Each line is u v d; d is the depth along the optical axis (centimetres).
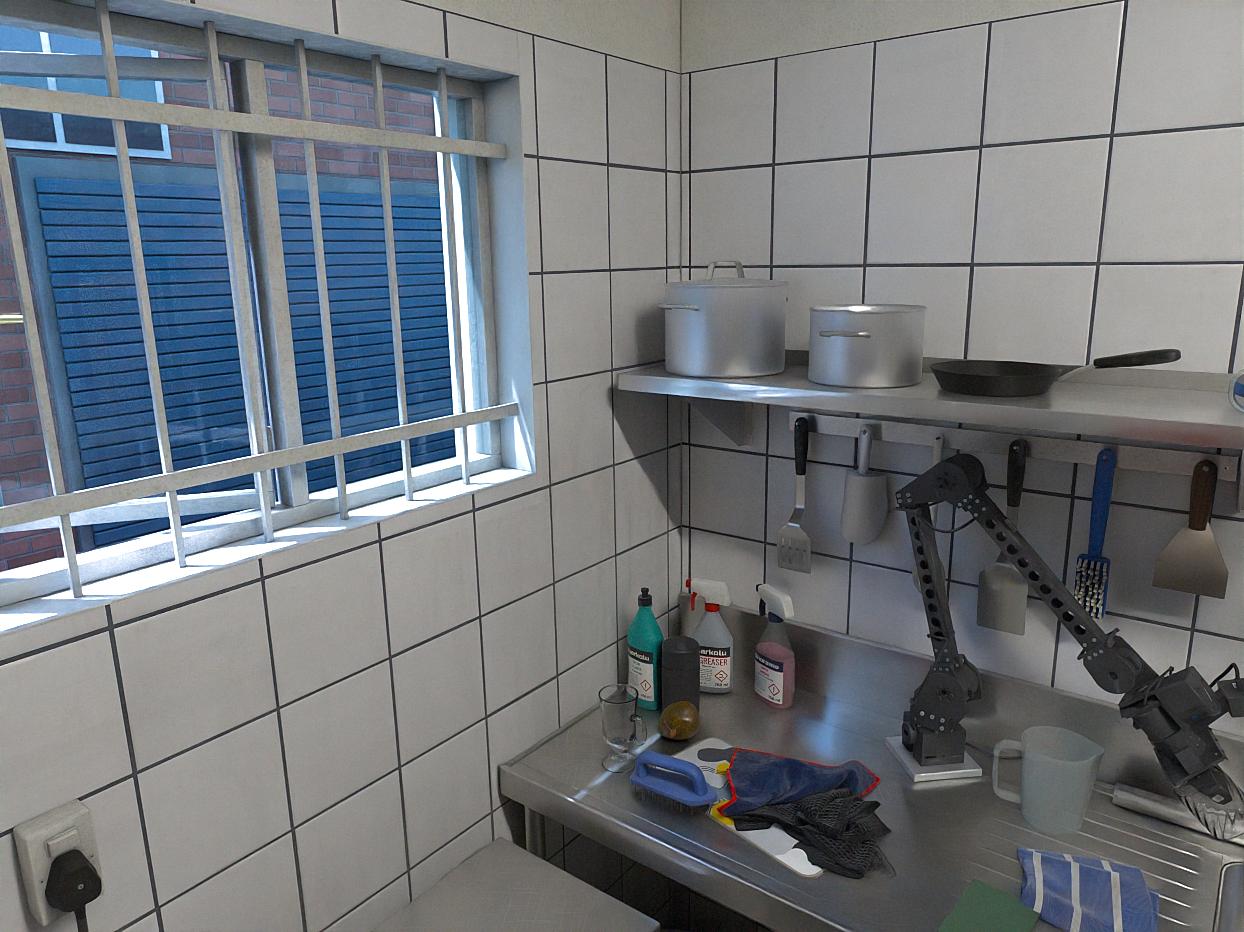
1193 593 141.2
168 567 117.2
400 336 141.0
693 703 179.6
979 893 129.8
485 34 141.3
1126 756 154.6
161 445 113.1
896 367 146.7
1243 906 137.6
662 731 172.9
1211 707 130.5
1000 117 149.3
